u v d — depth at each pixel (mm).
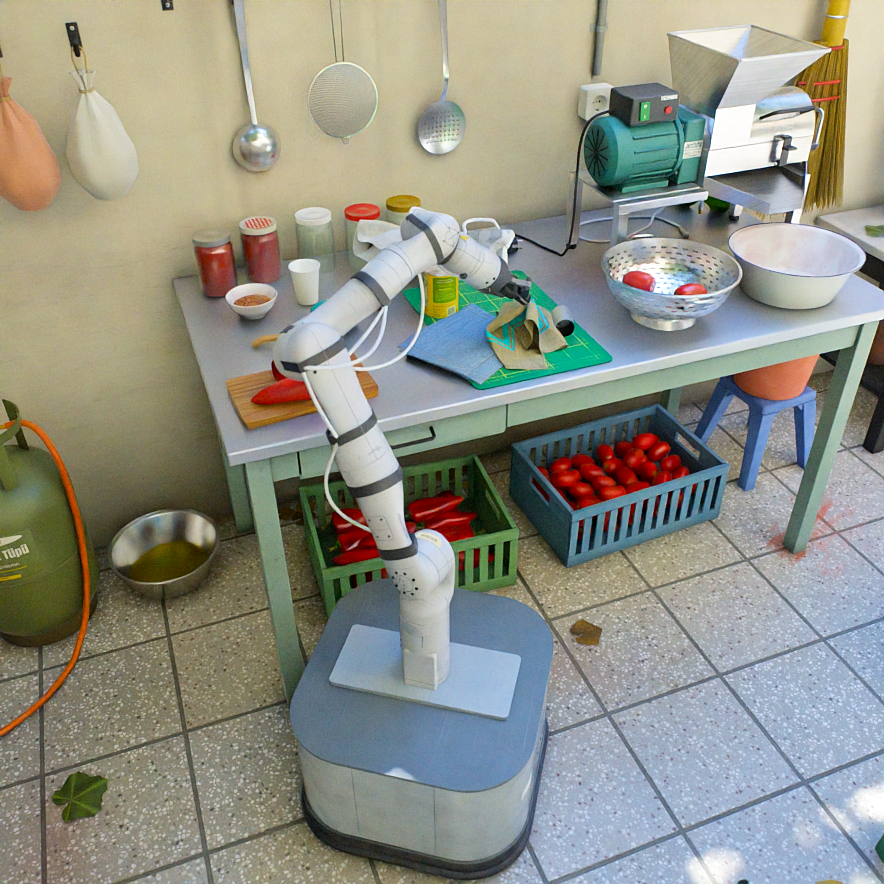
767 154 2023
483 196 2271
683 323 1859
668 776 1857
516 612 1835
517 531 2201
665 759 1890
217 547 2293
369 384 1668
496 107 2149
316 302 1970
